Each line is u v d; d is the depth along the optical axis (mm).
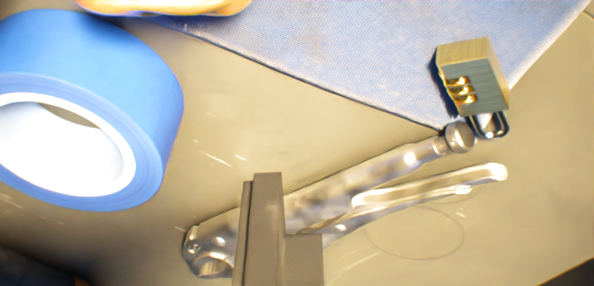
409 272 581
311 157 498
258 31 423
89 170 491
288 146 494
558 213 501
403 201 490
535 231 519
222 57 444
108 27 435
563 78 414
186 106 480
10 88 419
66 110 502
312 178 514
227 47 436
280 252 146
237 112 477
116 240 615
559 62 406
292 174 514
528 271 556
